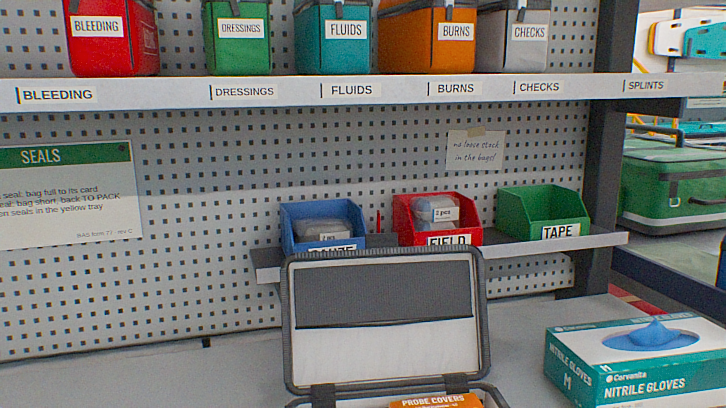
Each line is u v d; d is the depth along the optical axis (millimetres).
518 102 973
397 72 796
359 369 653
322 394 632
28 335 835
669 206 1290
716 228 1390
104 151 803
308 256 642
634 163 1325
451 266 673
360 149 913
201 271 886
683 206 1302
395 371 658
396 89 672
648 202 1295
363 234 840
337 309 651
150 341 951
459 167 970
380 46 841
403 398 641
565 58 979
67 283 833
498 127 974
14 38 742
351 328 655
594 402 672
